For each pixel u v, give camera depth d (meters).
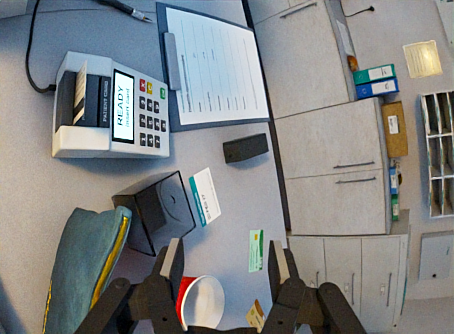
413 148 1.581
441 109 1.339
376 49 1.635
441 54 1.241
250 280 0.574
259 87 0.654
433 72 1.329
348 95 1.488
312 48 1.582
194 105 0.489
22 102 0.260
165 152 0.401
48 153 0.290
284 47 1.719
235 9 0.621
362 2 1.601
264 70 1.870
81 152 0.280
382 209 1.450
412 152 1.593
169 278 0.134
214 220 0.508
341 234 1.687
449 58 1.194
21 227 0.250
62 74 0.259
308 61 1.624
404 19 1.394
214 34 0.546
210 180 0.508
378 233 1.488
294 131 1.809
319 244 1.832
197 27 0.509
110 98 0.294
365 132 1.457
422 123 1.491
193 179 0.477
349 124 1.523
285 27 1.675
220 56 0.555
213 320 0.348
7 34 0.231
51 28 0.288
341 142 1.585
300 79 1.695
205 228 0.489
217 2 0.570
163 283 0.126
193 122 0.484
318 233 1.815
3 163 0.237
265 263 0.620
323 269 1.837
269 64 1.831
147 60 0.421
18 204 0.250
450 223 1.389
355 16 1.680
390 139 1.435
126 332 0.115
